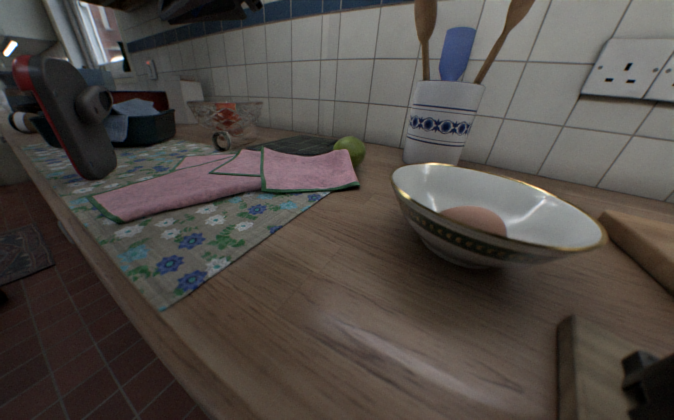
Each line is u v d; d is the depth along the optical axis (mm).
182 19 205
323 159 332
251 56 677
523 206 184
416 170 222
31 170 303
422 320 121
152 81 1054
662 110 301
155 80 1035
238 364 95
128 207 208
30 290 1065
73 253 1348
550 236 150
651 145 323
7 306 970
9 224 1584
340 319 120
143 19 883
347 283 144
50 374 746
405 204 152
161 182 268
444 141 356
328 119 636
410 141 399
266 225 199
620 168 355
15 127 555
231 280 140
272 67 655
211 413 79
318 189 273
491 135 444
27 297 1026
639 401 69
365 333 113
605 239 107
